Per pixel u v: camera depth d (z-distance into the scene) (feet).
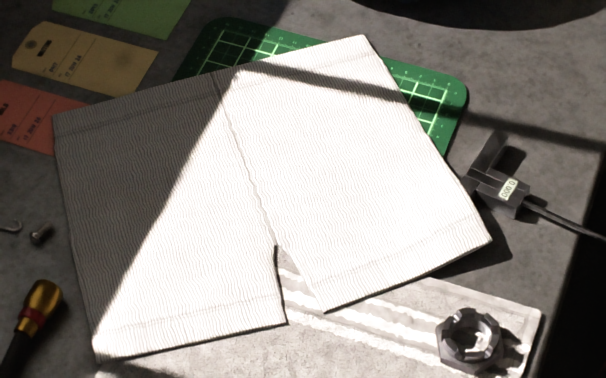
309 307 3.107
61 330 3.087
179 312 3.088
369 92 3.515
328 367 3.006
